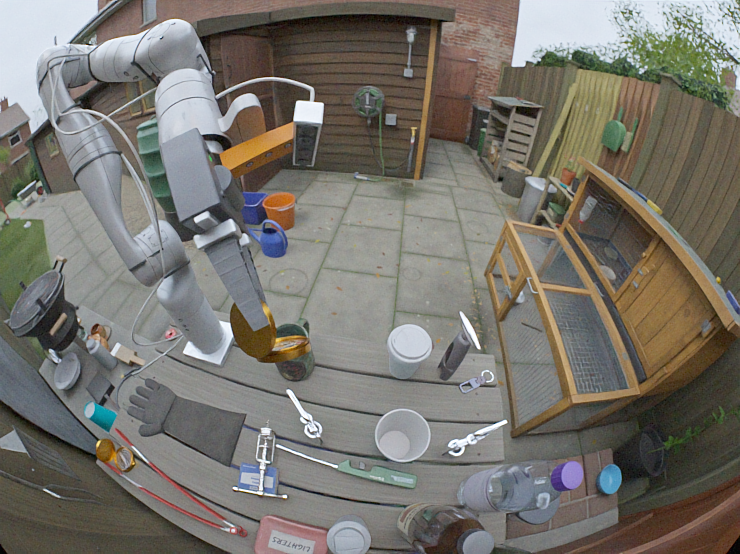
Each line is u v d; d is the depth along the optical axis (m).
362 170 3.175
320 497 0.353
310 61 2.321
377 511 0.337
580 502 0.579
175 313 0.428
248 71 2.016
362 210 2.518
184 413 0.430
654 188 1.018
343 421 0.471
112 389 0.599
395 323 1.540
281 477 0.374
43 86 0.123
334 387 0.526
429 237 2.222
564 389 0.746
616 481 0.565
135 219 2.406
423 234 2.252
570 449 0.896
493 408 0.486
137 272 0.329
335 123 2.804
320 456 0.413
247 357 0.563
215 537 0.256
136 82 1.942
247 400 0.484
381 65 2.289
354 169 3.182
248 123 0.208
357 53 2.226
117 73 0.177
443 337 1.470
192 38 0.180
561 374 0.791
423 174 3.061
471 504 0.298
